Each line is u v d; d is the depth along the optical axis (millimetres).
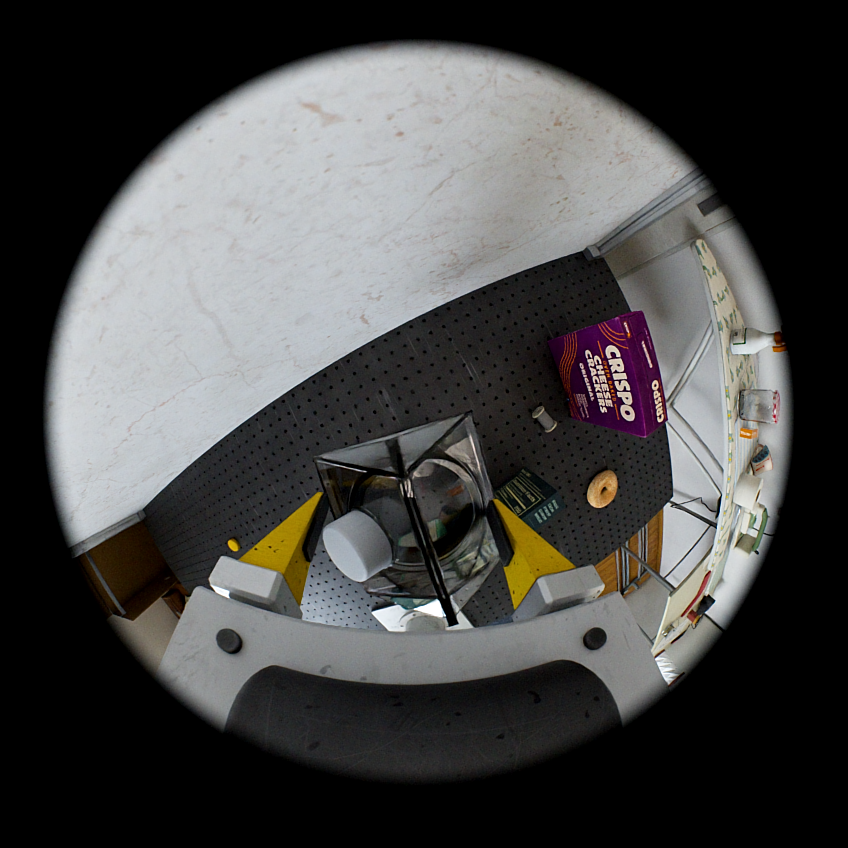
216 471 484
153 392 151
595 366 330
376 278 236
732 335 290
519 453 477
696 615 472
